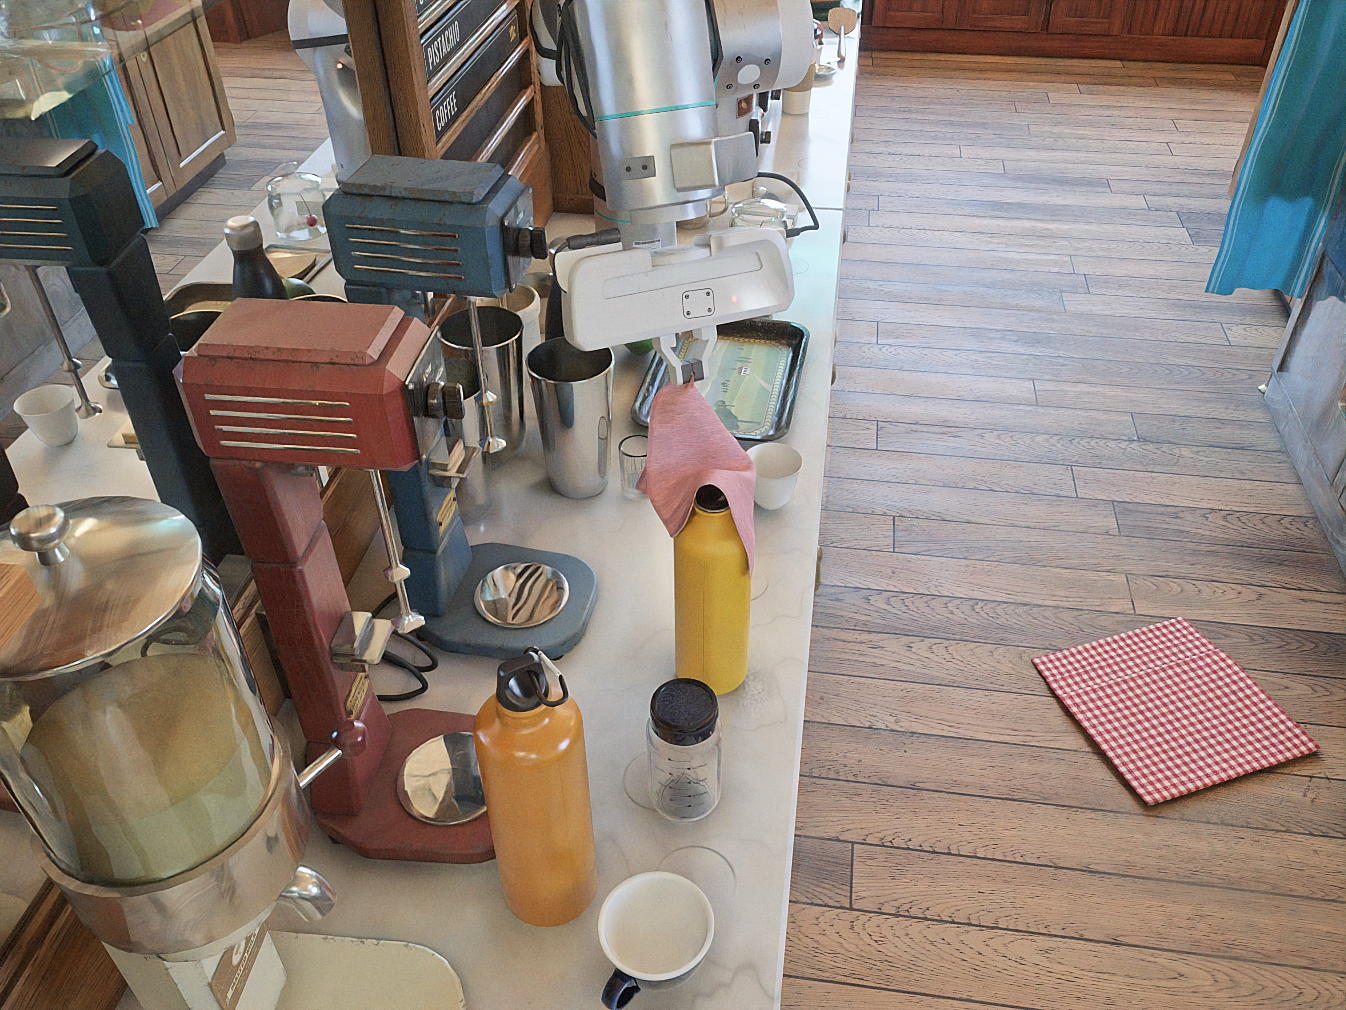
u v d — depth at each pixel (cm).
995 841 203.8
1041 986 182.6
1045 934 189.7
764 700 110.4
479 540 129.3
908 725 224.8
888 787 213.2
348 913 92.9
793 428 146.1
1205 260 378.8
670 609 120.3
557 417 126.6
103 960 84.3
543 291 168.6
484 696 111.0
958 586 255.9
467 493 128.6
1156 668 234.3
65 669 50.5
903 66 535.8
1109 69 530.4
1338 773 214.9
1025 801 210.5
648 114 85.4
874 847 203.0
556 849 85.3
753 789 102.2
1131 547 265.9
